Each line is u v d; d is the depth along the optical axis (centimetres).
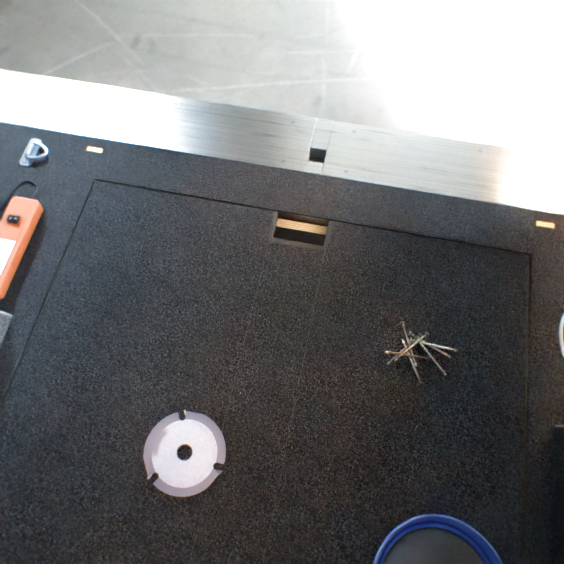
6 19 223.1
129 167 110.3
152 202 106.8
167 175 109.3
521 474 84.9
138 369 93.0
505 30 214.9
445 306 96.6
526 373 92.2
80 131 114.4
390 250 101.4
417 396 90.2
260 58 211.4
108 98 117.9
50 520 83.5
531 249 101.0
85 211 106.2
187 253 102.0
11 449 88.0
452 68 207.3
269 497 84.2
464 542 80.9
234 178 108.7
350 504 83.6
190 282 99.5
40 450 87.8
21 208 103.0
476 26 216.1
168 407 90.3
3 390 92.0
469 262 100.1
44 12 224.3
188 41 215.9
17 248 100.0
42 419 89.9
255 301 97.7
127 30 219.1
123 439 88.3
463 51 210.8
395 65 208.5
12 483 85.8
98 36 218.0
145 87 206.5
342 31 216.5
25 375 93.0
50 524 83.3
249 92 204.5
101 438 88.4
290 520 82.8
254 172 109.2
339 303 97.2
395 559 80.1
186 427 88.6
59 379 92.6
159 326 96.1
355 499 83.9
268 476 85.5
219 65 210.4
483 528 81.9
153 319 96.7
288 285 98.9
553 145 191.7
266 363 93.0
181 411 89.9
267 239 102.9
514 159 109.2
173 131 113.9
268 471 85.8
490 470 85.2
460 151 110.3
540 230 102.5
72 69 211.0
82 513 83.8
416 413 89.0
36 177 109.8
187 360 93.5
